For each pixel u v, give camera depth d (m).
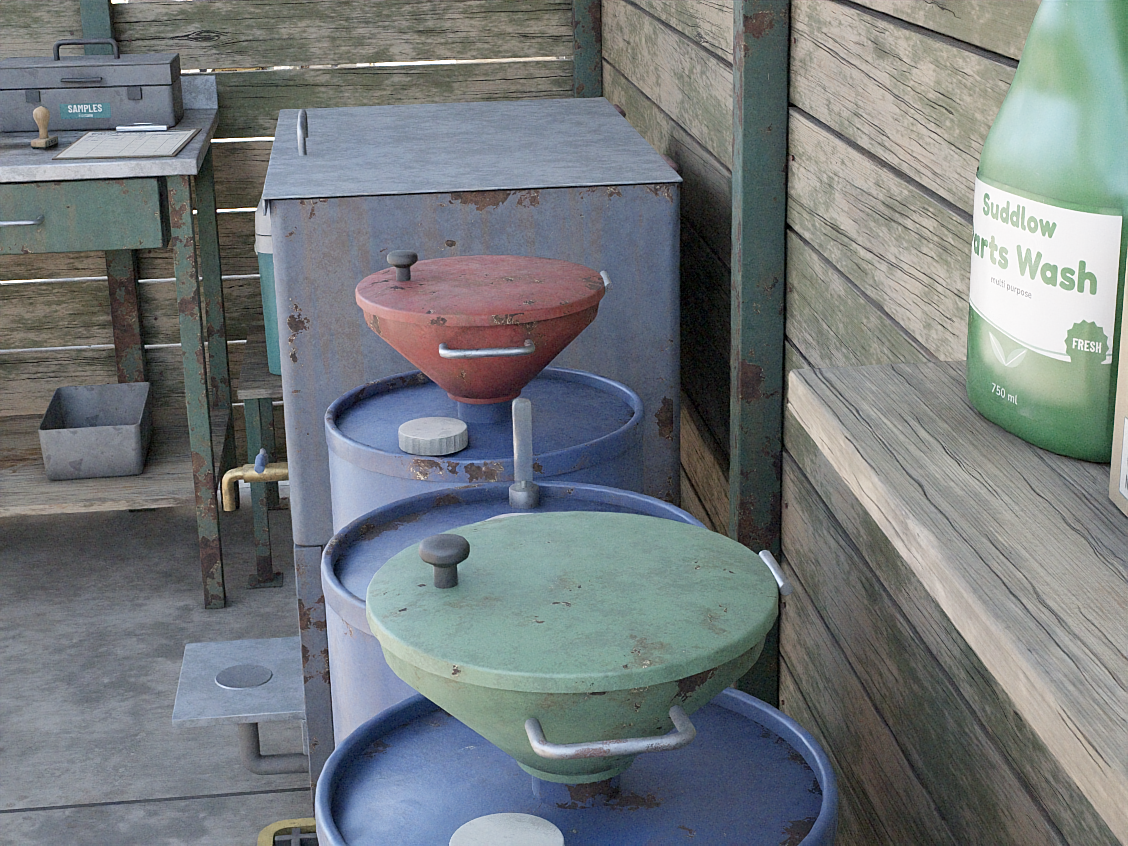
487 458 1.936
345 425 2.099
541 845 1.187
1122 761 0.485
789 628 2.499
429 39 4.033
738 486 2.486
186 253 3.438
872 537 2.056
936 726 1.851
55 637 3.551
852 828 2.217
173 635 3.549
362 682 1.614
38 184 3.360
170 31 3.966
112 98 3.683
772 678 2.580
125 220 3.398
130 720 3.215
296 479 2.592
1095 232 0.673
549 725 1.144
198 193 3.963
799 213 2.312
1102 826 1.433
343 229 2.488
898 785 2.003
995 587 0.594
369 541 1.760
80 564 3.900
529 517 1.360
